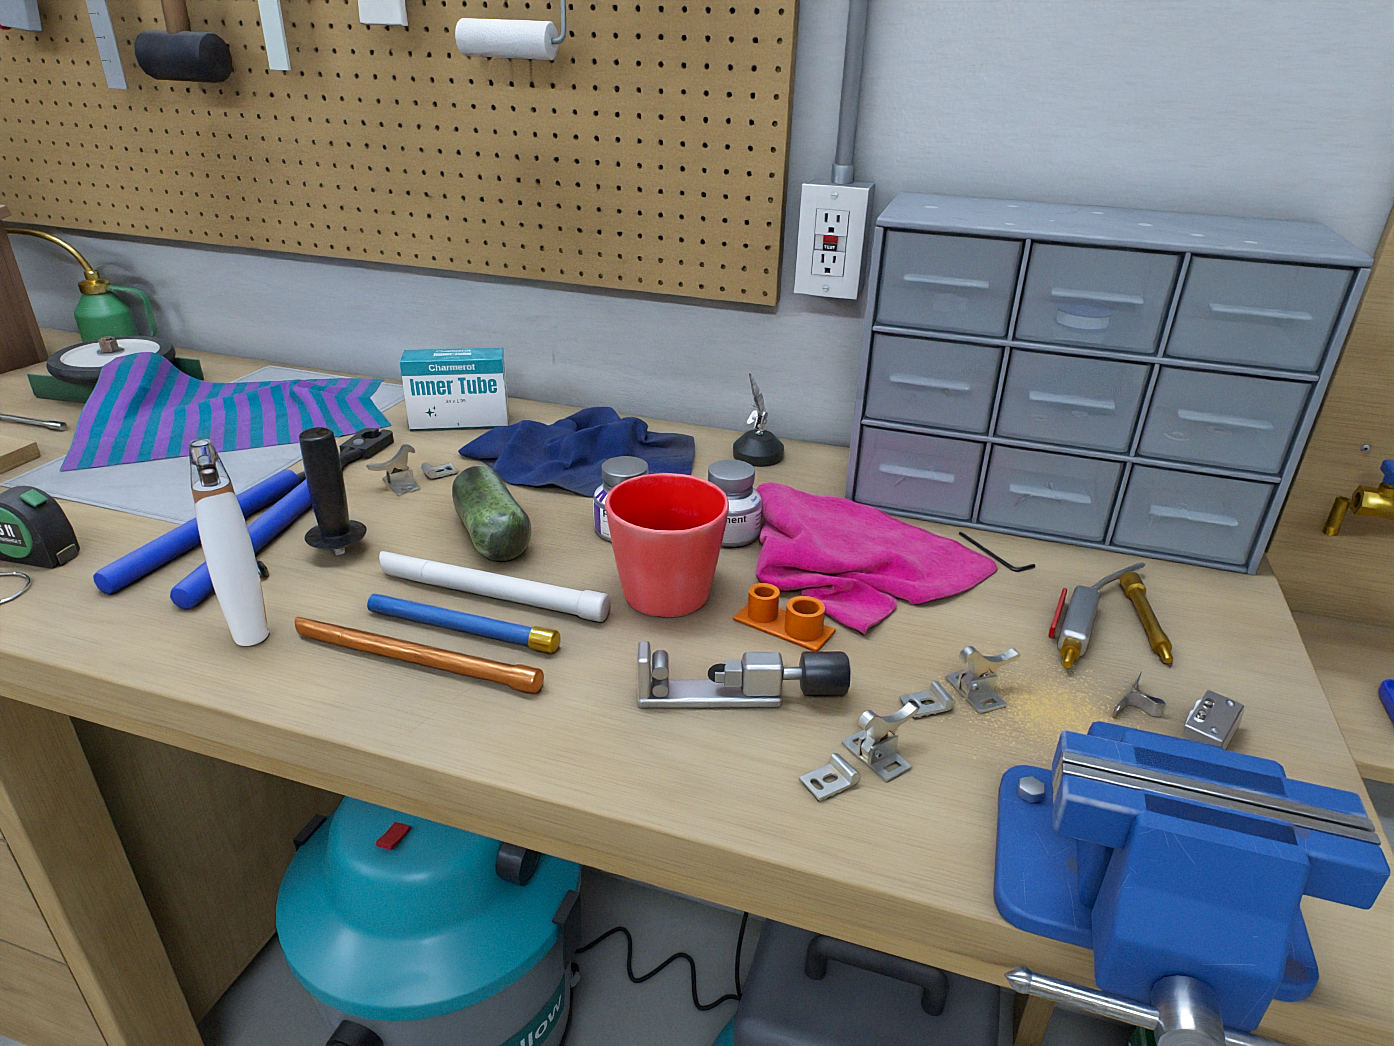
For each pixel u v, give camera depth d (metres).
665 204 1.029
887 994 1.084
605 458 1.060
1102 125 0.886
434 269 1.190
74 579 0.825
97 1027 1.152
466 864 1.087
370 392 1.237
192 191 1.221
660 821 0.593
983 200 0.928
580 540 0.907
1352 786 0.635
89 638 0.750
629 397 1.188
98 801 1.046
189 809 1.234
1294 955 0.502
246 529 0.708
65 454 1.052
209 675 0.712
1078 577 0.868
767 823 0.594
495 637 0.751
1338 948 0.523
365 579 0.837
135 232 1.283
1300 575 1.006
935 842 0.584
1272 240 0.785
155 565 0.833
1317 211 0.864
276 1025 1.404
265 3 1.027
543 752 0.646
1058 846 0.565
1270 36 0.815
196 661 0.727
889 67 0.920
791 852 0.574
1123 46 0.852
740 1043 1.057
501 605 0.805
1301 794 0.455
